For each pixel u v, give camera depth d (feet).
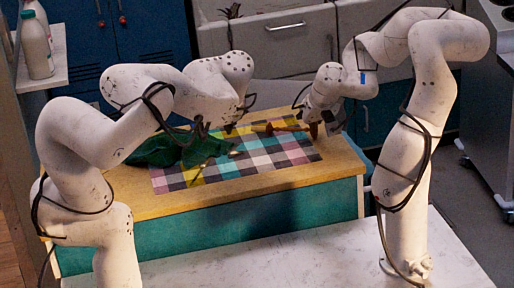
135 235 6.180
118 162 4.360
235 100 5.181
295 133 7.056
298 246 6.198
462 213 10.723
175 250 6.340
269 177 6.407
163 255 6.334
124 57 10.361
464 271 5.723
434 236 6.141
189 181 6.469
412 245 5.620
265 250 6.193
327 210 6.526
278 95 8.512
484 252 9.908
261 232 6.466
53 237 5.045
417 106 5.051
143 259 6.305
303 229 6.557
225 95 5.150
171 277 6.000
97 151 4.223
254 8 12.837
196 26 10.362
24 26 7.094
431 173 11.737
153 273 6.068
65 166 4.481
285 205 6.398
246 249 6.230
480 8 10.087
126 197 6.346
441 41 4.867
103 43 10.203
